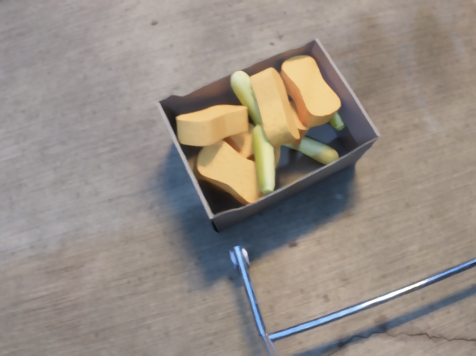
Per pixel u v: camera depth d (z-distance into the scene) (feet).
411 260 3.354
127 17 4.098
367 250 3.387
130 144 3.689
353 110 3.072
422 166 3.591
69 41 4.031
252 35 4.004
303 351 3.163
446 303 3.242
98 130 3.734
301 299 3.283
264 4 4.115
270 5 4.110
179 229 3.462
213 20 4.064
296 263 3.367
